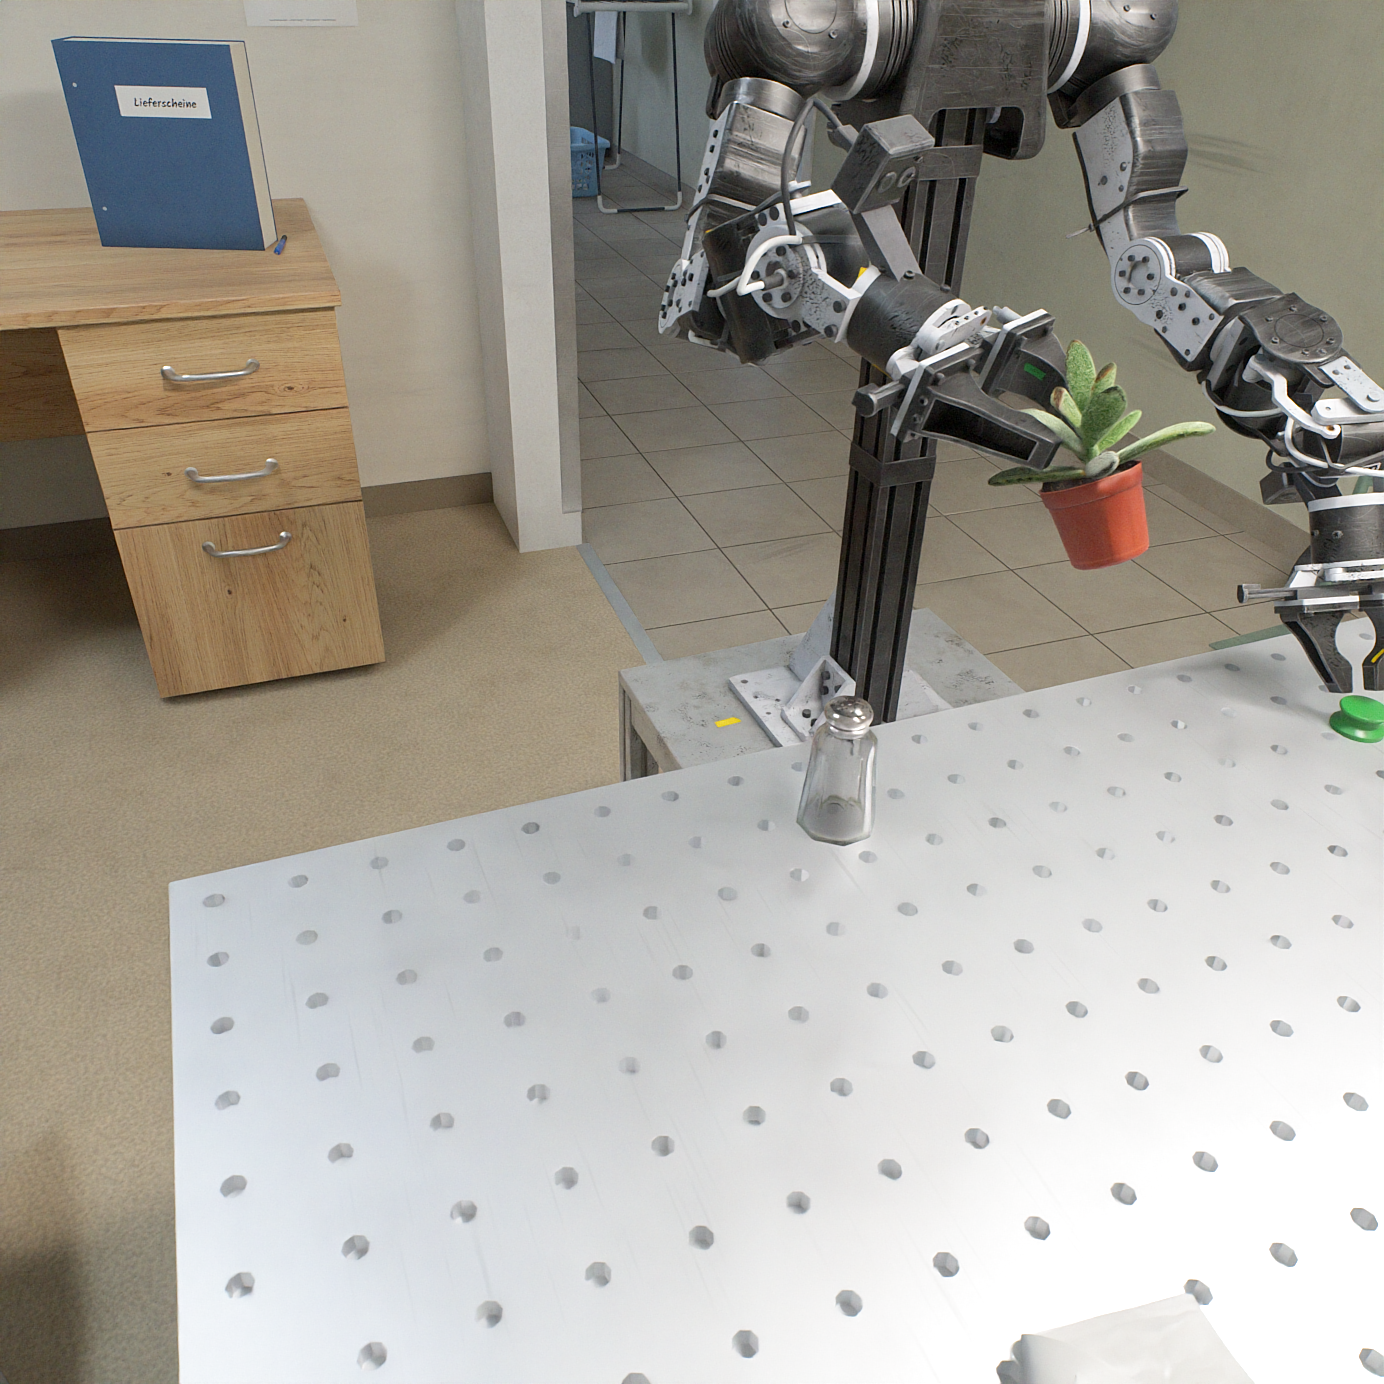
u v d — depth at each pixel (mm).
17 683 2195
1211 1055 648
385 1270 528
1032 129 956
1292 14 2503
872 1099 610
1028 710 919
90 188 1968
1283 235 2622
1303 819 811
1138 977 685
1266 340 887
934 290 646
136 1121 1410
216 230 2004
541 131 2222
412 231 2519
